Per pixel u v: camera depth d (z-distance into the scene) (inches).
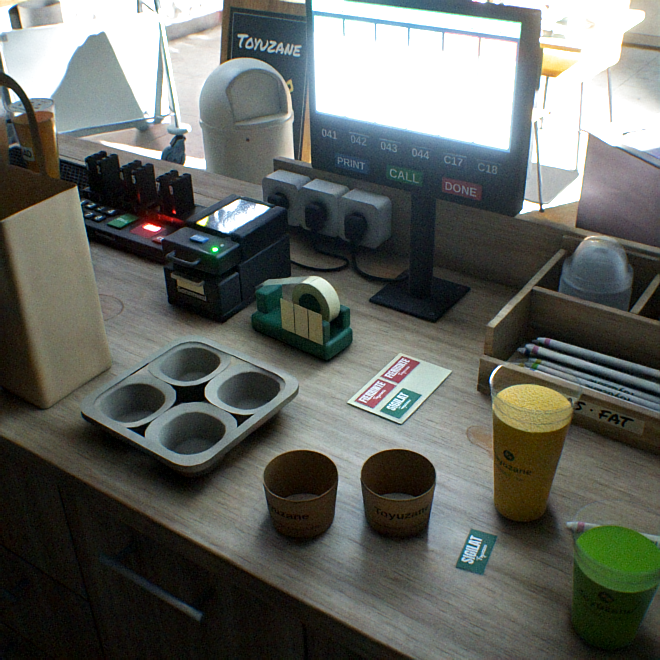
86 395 46.76
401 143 47.55
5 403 46.31
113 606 47.53
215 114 116.08
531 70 41.72
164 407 42.90
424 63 44.44
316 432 43.66
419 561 36.32
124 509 39.96
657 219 118.43
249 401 45.77
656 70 215.65
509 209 45.64
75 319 45.62
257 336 51.29
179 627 43.90
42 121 66.31
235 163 118.91
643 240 122.08
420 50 44.22
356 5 45.15
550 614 33.82
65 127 157.97
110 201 64.50
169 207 62.25
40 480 45.29
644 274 49.09
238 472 41.28
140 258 60.04
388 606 34.38
